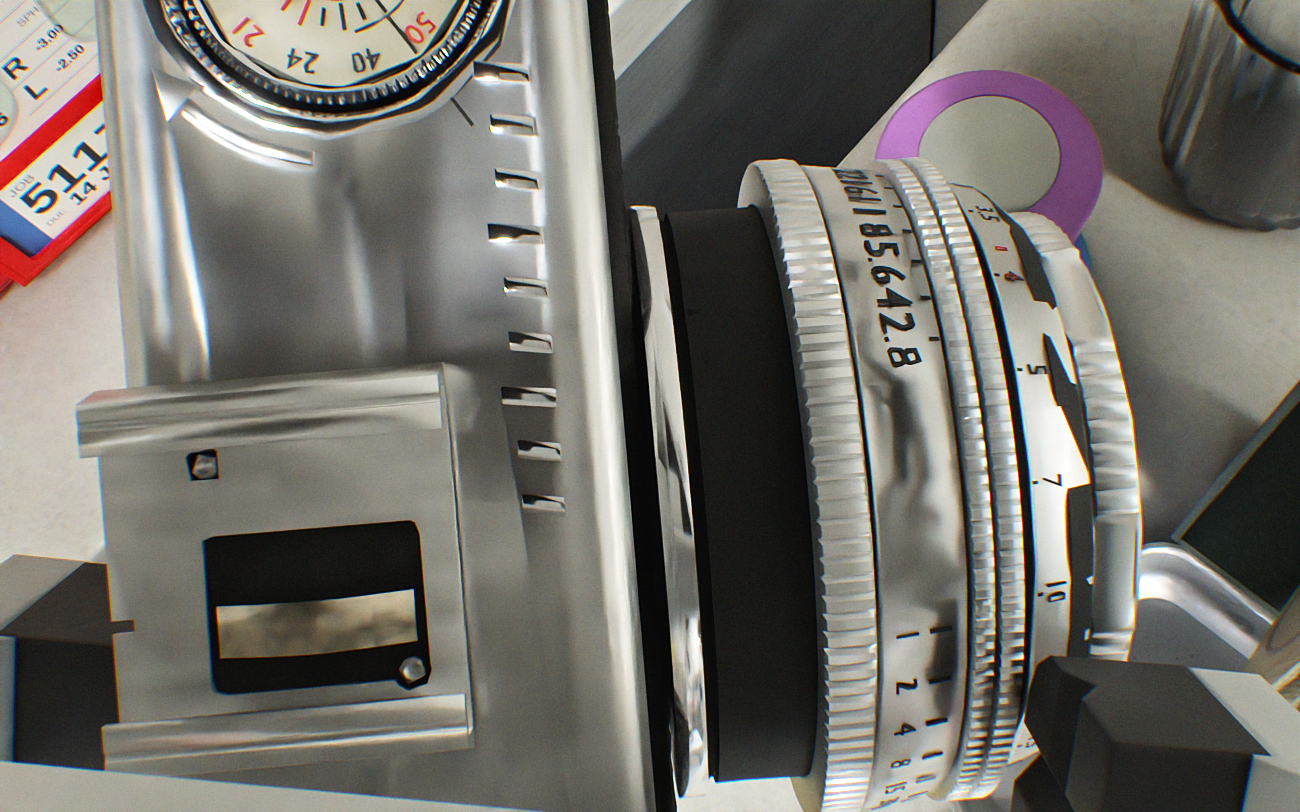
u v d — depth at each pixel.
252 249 0.080
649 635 0.105
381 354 0.081
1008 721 0.106
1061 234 0.116
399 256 0.081
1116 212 0.458
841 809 0.113
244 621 0.079
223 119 0.080
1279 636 0.269
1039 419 0.103
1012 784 0.407
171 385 0.080
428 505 0.080
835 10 0.709
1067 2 0.483
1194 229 0.452
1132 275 0.451
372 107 0.083
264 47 0.081
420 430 0.080
